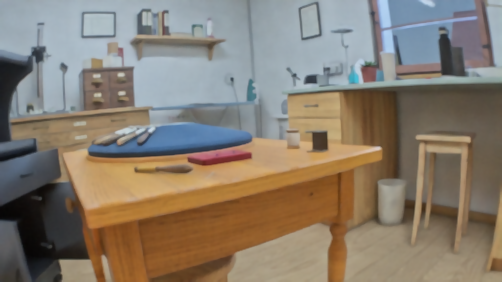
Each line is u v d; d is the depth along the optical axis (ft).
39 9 7.472
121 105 7.941
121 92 7.906
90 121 6.707
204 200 1.285
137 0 9.191
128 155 2.012
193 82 10.556
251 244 1.688
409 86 4.927
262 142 2.735
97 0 8.465
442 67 4.215
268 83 11.237
